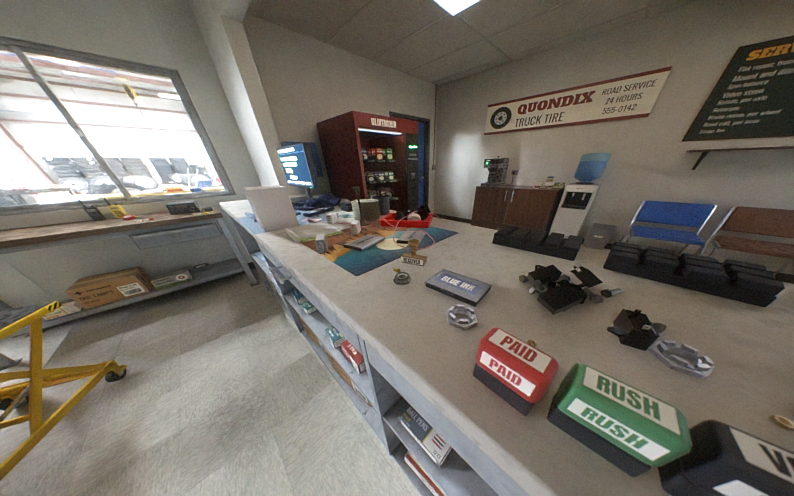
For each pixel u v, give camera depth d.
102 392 1.118
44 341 1.467
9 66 11.039
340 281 0.449
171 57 1.560
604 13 1.847
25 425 0.980
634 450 0.149
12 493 0.772
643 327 0.262
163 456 0.862
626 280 0.428
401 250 0.600
